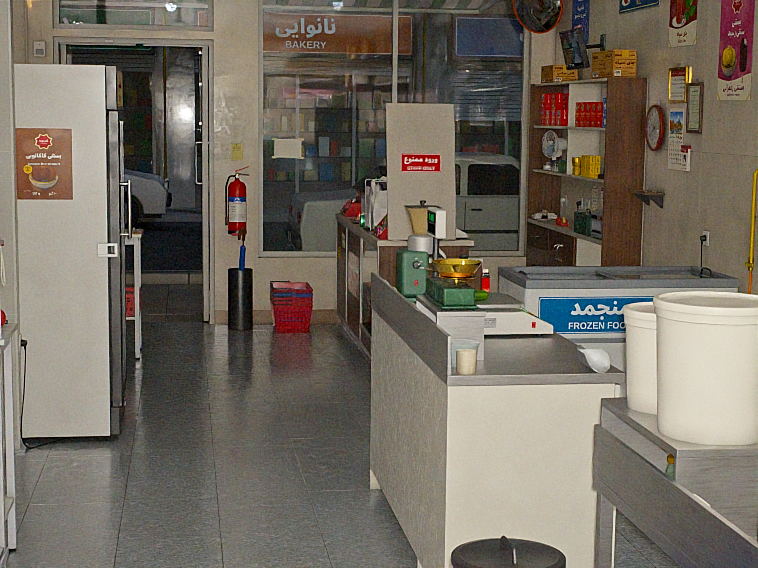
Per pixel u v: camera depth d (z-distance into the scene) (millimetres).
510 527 4420
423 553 4798
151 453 6775
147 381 8593
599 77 9141
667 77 8476
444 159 8616
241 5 10627
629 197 8899
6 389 5154
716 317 2895
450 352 4310
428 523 4694
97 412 6962
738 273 7408
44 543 5342
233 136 10749
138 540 5393
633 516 3145
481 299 5151
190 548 5302
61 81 6725
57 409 6931
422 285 5922
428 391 4677
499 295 5317
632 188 8894
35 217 6791
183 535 5464
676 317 2945
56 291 6853
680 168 8254
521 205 11233
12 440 5182
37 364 6887
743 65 7318
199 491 6103
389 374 5571
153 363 9212
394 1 10867
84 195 6812
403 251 5914
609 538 3442
